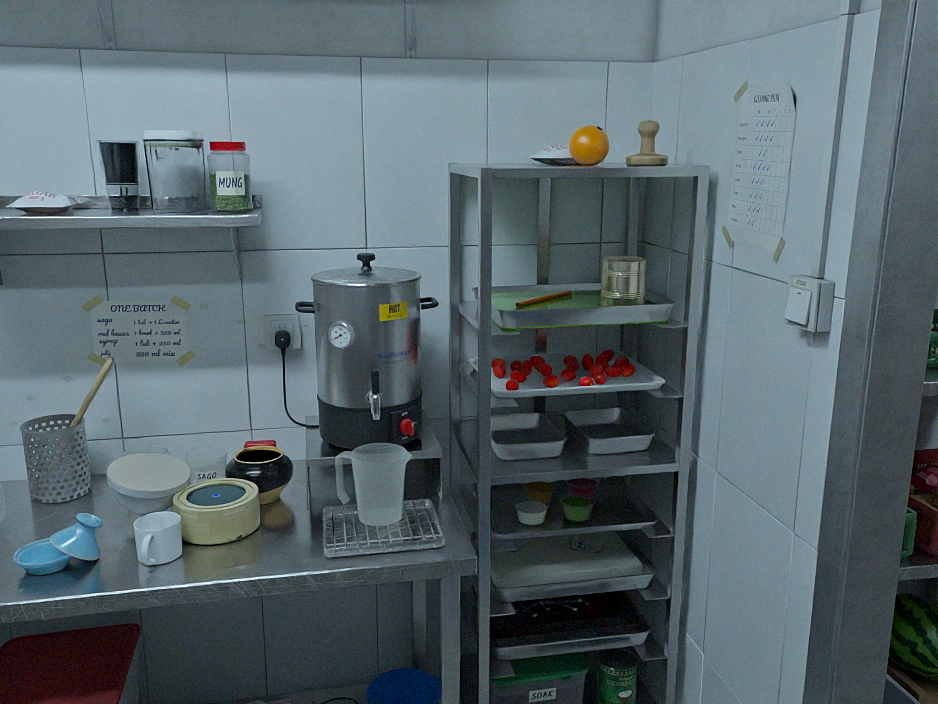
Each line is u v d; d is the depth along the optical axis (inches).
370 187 80.07
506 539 76.19
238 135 76.77
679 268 78.36
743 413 67.97
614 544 86.59
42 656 76.40
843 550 56.17
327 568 63.32
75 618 84.80
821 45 56.01
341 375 71.04
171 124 75.50
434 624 92.68
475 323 75.23
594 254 85.95
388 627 91.69
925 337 53.22
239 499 68.19
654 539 87.23
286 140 77.64
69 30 72.57
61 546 62.85
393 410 72.13
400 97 78.64
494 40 79.31
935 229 51.51
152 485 68.43
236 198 72.30
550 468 74.26
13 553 66.01
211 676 89.09
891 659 92.77
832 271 55.74
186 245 78.19
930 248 51.76
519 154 82.01
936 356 79.97
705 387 74.31
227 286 79.77
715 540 73.90
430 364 85.42
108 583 61.42
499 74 79.83
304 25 75.90
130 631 80.03
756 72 63.92
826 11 55.88
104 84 73.75
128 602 60.59
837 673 58.33
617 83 82.17
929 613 91.55
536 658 86.19
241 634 88.59
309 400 83.95
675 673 80.92
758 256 64.64
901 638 91.14
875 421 54.03
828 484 57.27
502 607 77.10
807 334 58.83
